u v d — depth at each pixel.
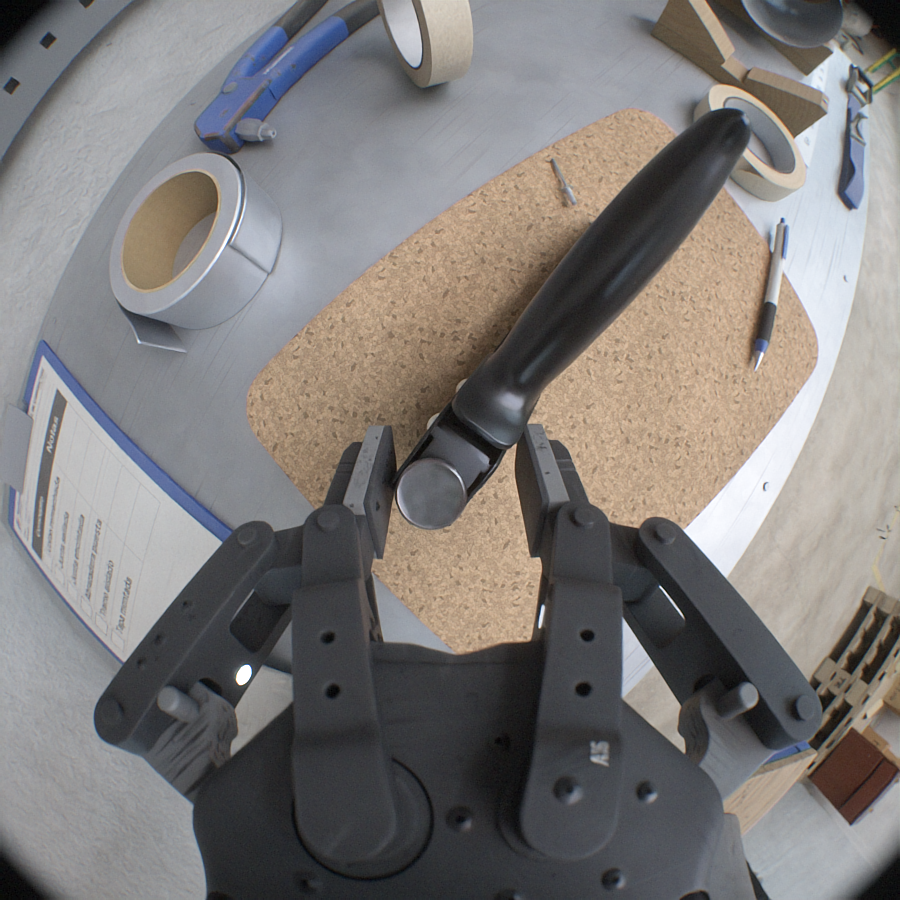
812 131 0.162
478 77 0.174
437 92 0.176
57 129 0.094
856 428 1.084
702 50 0.143
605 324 0.079
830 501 1.122
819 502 1.122
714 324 0.188
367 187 0.185
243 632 0.072
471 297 0.189
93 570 0.210
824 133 0.162
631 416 0.195
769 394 0.192
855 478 1.110
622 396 0.194
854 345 1.041
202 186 0.154
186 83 0.162
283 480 0.204
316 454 0.198
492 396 0.099
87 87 0.088
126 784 0.161
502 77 0.173
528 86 0.174
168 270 0.186
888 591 1.191
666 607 0.075
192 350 0.196
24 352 0.187
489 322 0.190
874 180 0.894
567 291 0.075
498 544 0.203
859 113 0.125
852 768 0.605
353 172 0.184
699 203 0.051
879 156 0.849
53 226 0.150
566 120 0.178
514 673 0.050
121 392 0.199
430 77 0.145
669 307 0.188
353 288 0.188
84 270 0.187
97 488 0.202
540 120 0.178
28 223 0.125
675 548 0.067
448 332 0.191
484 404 0.098
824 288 0.186
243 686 0.063
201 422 0.201
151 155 0.177
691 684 0.056
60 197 0.139
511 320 0.190
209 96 0.171
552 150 0.177
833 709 0.982
